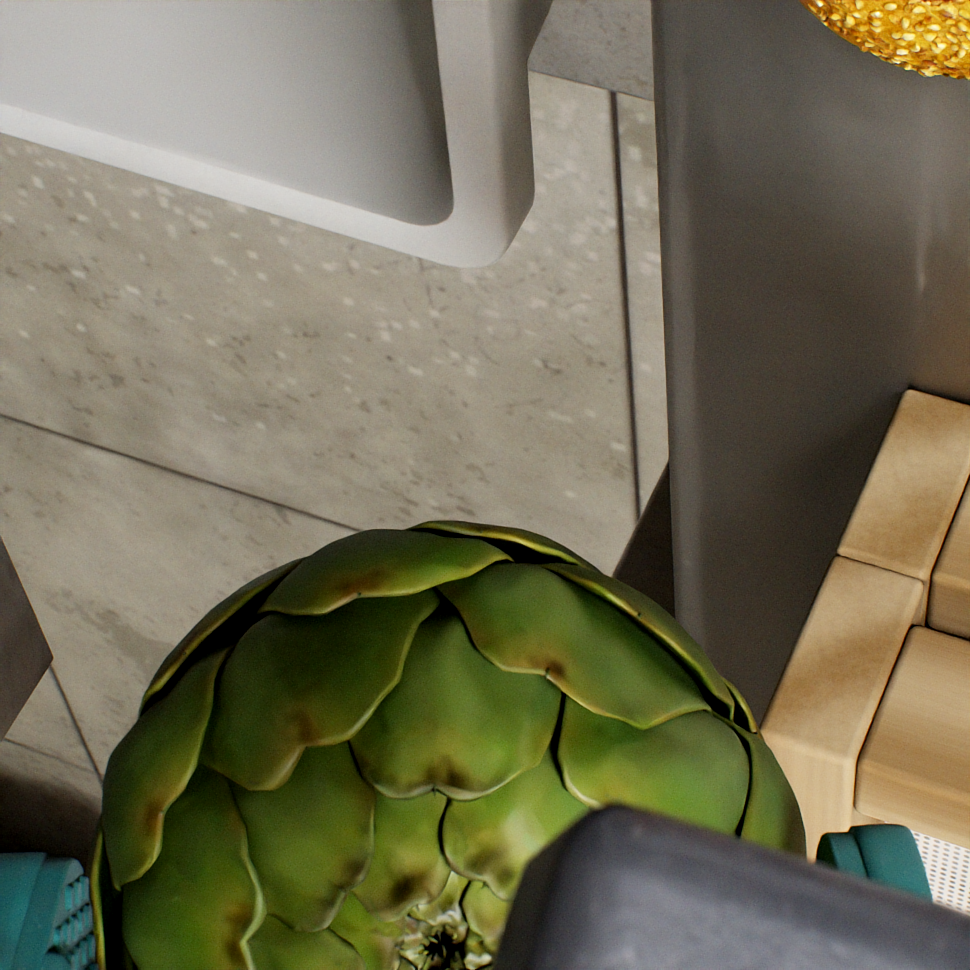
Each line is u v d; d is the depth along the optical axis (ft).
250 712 0.897
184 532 6.572
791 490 1.708
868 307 1.515
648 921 0.372
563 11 3.306
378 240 3.057
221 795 0.901
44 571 7.163
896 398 1.575
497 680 0.893
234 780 0.892
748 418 1.662
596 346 5.078
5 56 3.216
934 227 1.432
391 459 5.800
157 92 3.155
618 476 5.435
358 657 0.894
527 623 0.911
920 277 1.472
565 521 5.684
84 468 6.525
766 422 1.657
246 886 0.869
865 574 1.470
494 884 0.848
